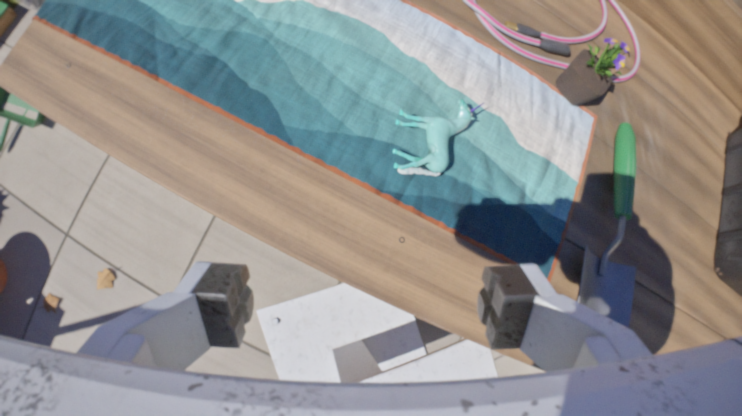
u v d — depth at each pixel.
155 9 0.333
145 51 0.324
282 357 1.098
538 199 0.368
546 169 0.376
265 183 0.326
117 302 1.042
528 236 0.359
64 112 0.302
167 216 1.120
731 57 0.415
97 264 1.049
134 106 0.316
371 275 0.329
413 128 0.357
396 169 0.347
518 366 1.233
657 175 0.411
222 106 0.329
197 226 1.132
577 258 0.368
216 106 0.328
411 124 0.346
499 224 0.356
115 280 1.052
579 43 0.423
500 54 0.392
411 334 1.179
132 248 1.081
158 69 0.324
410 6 0.383
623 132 0.387
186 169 0.316
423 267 0.338
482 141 0.368
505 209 0.360
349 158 0.341
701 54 0.446
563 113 0.394
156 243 1.099
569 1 0.435
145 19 0.329
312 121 0.341
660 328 0.375
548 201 0.370
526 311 0.085
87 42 0.315
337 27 0.363
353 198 0.338
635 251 0.385
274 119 0.335
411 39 0.375
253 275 1.139
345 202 0.336
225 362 1.075
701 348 0.051
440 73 0.373
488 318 0.093
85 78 0.311
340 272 0.325
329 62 0.354
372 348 1.150
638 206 0.396
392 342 1.164
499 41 0.398
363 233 0.334
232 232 1.150
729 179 0.425
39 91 0.299
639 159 0.409
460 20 0.394
